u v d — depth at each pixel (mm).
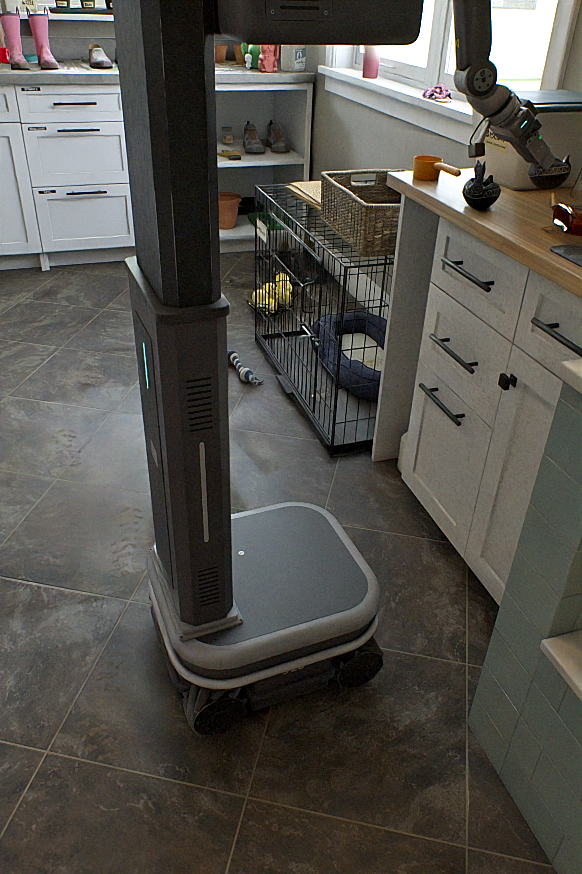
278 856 1230
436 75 2611
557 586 1095
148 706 1473
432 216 1841
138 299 1085
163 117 843
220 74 3309
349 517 2014
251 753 1392
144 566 1820
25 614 1671
